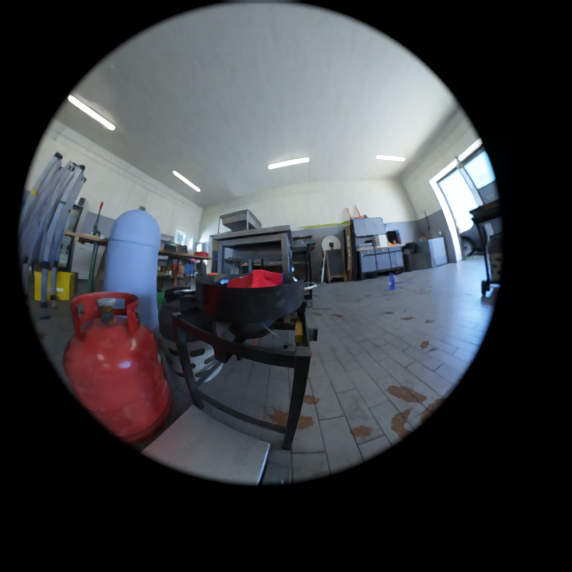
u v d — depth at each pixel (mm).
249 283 284
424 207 1454
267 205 4047
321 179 3439
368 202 2745
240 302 175
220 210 4852
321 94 920
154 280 672
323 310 1035
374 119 973
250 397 208
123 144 1129
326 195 3343
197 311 304
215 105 1196
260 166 3044
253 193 4400
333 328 652
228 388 243
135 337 142
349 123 1322
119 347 86
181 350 188
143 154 1705
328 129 1633
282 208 3815
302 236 3073
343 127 1468
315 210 3392
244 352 138
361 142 1667
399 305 570
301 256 2982
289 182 3773
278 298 191
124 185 1768
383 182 2561
